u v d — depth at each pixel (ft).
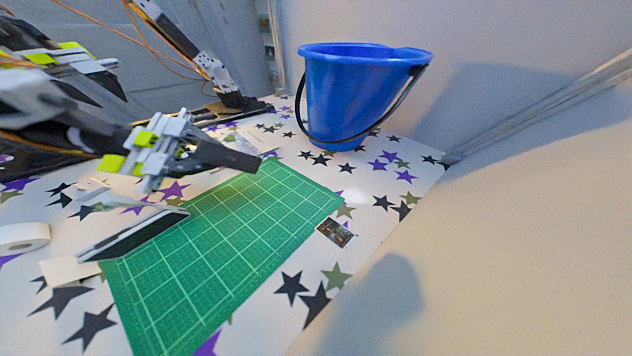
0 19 0.649
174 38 1.093
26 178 1.115
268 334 0.592
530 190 0.450
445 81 1.088
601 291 0.206
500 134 1.017
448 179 1.035
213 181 1.133
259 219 0.921
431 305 0.346
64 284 0.637
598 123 0.509
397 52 0.970
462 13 0.841
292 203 1.006
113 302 0.648
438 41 0.975
